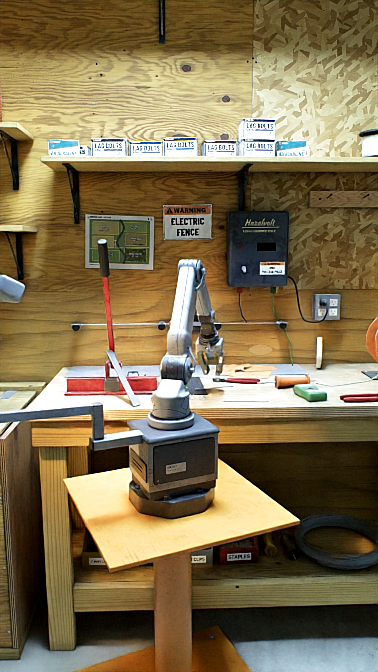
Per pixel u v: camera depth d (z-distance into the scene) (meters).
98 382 1.855
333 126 2.167
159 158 1.911
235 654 1.841
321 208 2.218
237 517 1.370
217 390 1.895
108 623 2.018
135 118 2.135
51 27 2.069
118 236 2.203
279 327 2.221
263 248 2.133
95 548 2.012
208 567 1.966
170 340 1.455
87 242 2.202
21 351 2.269
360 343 2.316
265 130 1.954
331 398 1.789
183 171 2.165
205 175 2.180
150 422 1.411
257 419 1.725
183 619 1.491
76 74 2.100
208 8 2.078
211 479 1.419
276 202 2.208
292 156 2.004
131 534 1.291
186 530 1.308
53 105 2.116
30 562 1.996
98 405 1.307
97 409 1.307
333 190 2.208
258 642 1.918
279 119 2.155
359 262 2.260
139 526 1.328
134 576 1.913
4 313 2.241
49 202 2.175
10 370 2.281
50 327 2.257
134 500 1.422
